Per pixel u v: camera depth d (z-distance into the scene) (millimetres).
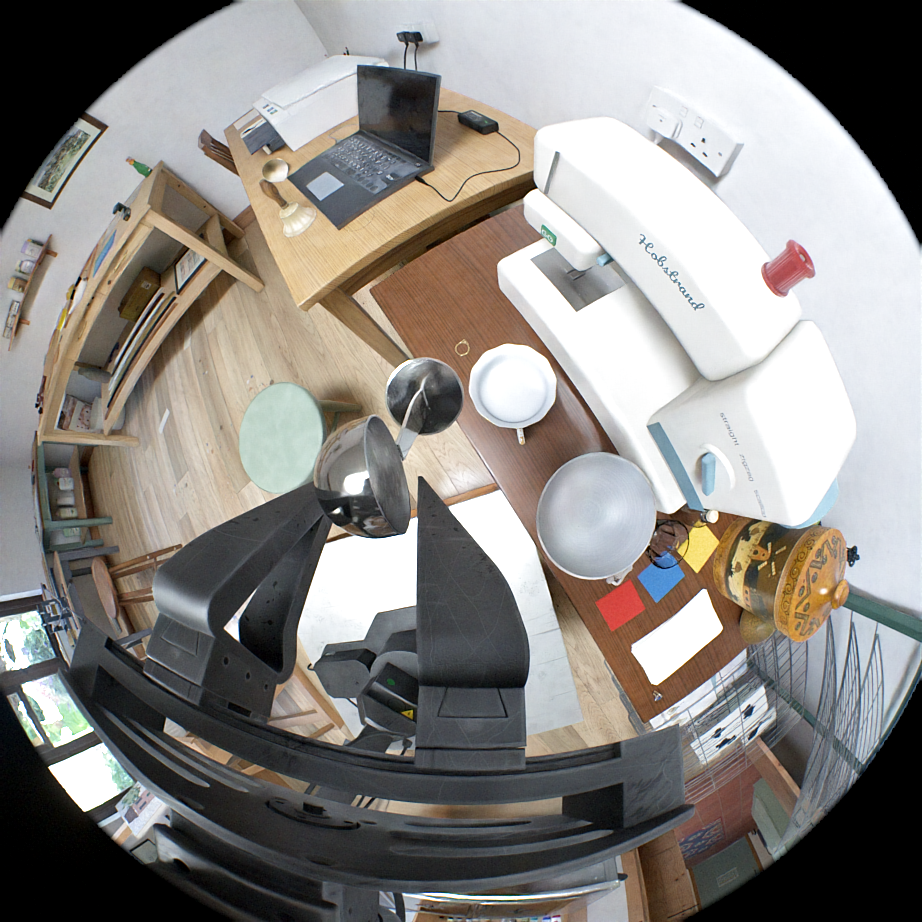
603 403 371
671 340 349
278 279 1367
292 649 86
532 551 494
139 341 1178
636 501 395
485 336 462
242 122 641
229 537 70
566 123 166
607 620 425
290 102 371
